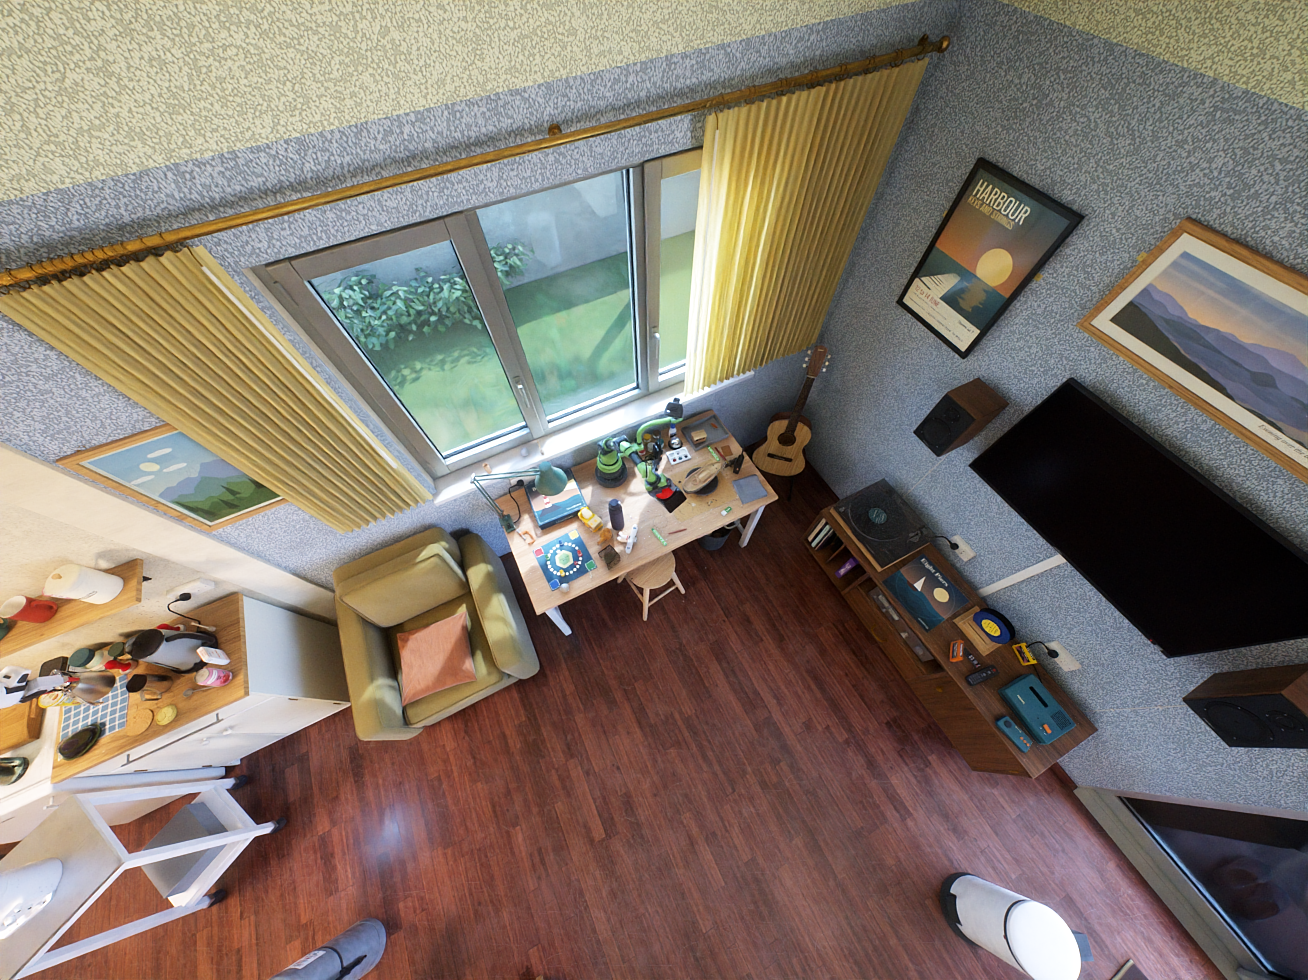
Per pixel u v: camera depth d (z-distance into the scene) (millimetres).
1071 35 1250
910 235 1901
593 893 2173
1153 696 1783
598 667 2680
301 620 2399
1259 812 1704
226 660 1883
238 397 1329
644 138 1320
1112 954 2044
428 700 2211
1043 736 1945
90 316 1029
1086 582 1835
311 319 1346
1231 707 1360
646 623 2804
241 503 1685
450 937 2103
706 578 2941
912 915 2118
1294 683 1258
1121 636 1799
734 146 1409
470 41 995
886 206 1945
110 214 952
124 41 796
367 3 887
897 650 2456
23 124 816
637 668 2674
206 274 1066
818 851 2240
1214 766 1687
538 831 2295
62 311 1006
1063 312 1530
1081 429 1559
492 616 2240
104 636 1914
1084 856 2216
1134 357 1394
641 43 1137
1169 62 1119
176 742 1840
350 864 2240
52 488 1320
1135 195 1265
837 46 1364
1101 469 1554
